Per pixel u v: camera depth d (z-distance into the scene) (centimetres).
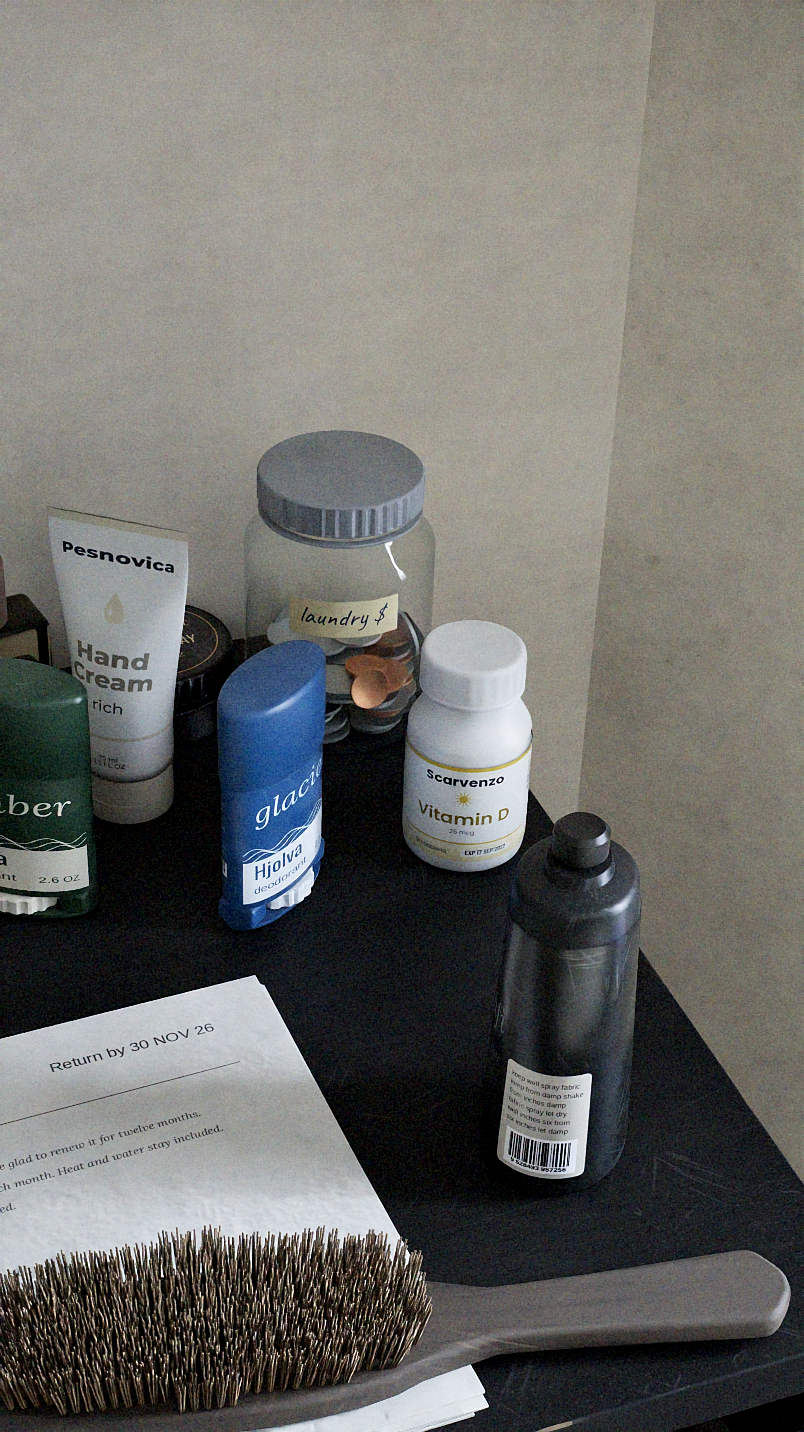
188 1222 76.1
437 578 115.3
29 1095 81.0
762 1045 131.1
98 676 91.8
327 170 100.5
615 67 102.7
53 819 86.9
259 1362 68.4
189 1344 68.4
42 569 106.7
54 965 87.7
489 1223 77.2
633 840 127.4
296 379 105.9
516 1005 74.5
